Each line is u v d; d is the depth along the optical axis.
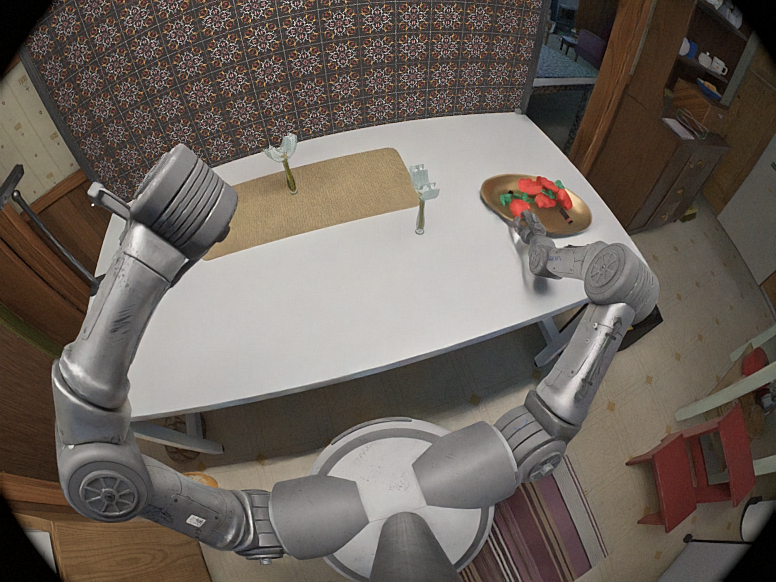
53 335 1.166
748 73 1.005
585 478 1.080
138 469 0.161
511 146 0.925
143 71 0.544
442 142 0.924
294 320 0.635
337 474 0.339
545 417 0.346
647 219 1.584
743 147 1.388
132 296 0.159
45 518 0.317
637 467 1.064
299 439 1.215
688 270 1.623
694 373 1.265
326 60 0.736
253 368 0.583
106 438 0.148
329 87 0.812
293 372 0.581
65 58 0.368
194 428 1.009
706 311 1.459
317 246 0.726
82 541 0.361
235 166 0.893
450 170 0.855
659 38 0.825
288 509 0.298
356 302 0.654
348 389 1.328
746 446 0.602
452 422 1.252
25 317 0.952
